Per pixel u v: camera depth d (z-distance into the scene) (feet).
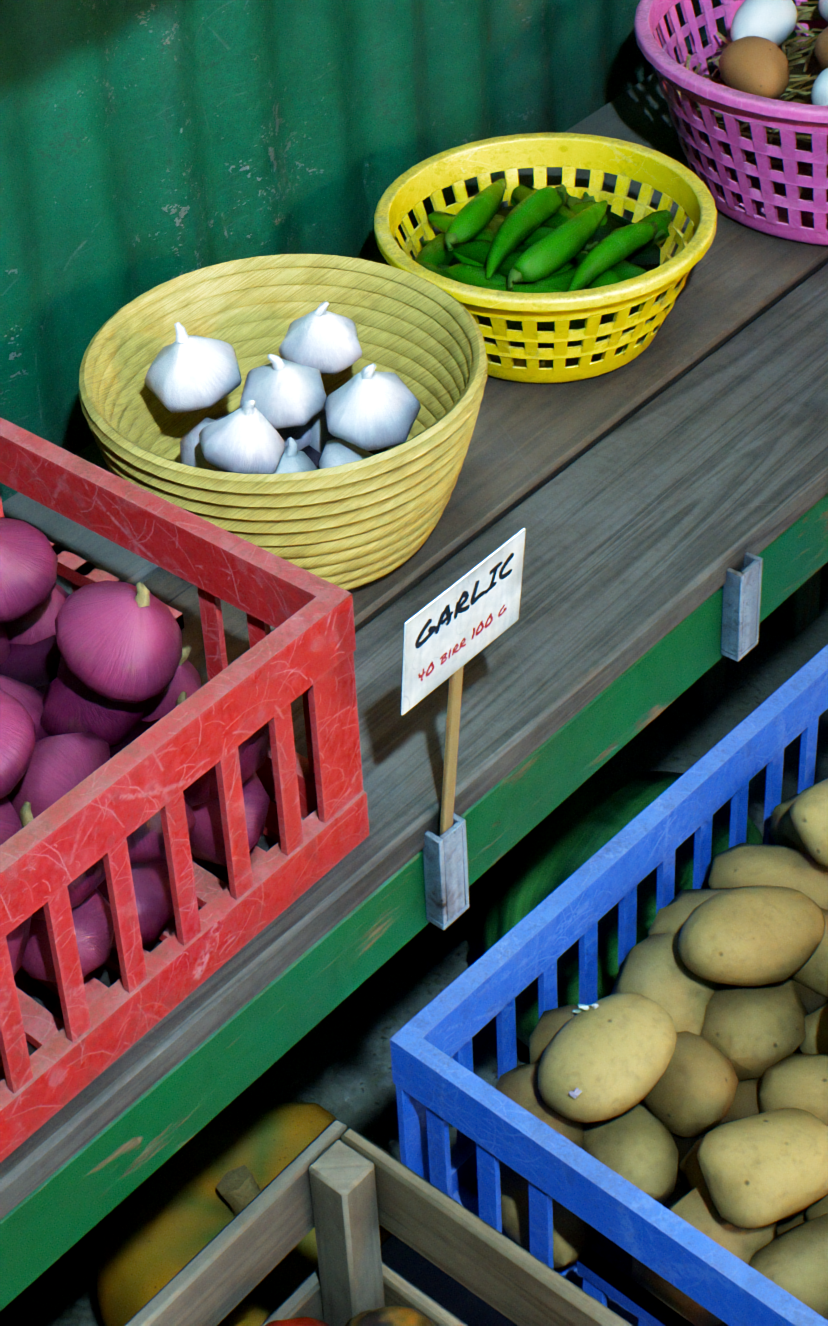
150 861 3.575
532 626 4.251
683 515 4.462
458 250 5.032
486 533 4.499
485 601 3.630
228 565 3.741
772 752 4.567
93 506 3.967
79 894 3.437
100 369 4.528
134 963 3.507
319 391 4.402
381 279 4.641
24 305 4.753
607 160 5.153
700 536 4.402
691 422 4.710
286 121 5.187
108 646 3.591
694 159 5.318
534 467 4.656
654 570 4.337
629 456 4.643
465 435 4.269
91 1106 3.481
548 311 4.679
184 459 4.505
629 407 4.791
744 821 4.636
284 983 3.754
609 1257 4.114
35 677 3.905
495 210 5.059
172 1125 3.660
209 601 3.868
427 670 3.586
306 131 5.240
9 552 3.803
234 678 3.462
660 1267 3.654
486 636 3.684
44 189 4.728
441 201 5.204
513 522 4.516
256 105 5.054
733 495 4.493
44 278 4.805
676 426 4.706
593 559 4.388
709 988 4.199
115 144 4.817
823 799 4.315
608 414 4.773
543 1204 3.855
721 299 5.073
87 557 4.609
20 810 3.530
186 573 3.845
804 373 4.799
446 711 4.093
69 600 3.670
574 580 4.345
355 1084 6.138
